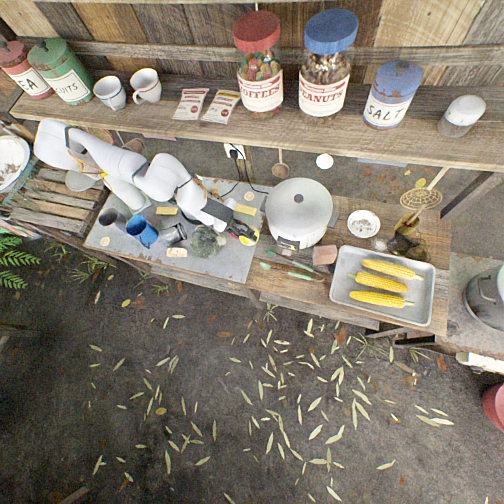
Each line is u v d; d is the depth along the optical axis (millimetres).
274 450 1534
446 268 989
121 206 1332
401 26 559
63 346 1964
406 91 524
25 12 775
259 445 1554
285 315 1797
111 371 1842
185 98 747
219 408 1655
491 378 1505
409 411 1504
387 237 1066
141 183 554
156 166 555
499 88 610
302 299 1030
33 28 815
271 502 1456
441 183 1967
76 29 774
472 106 531
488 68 589
